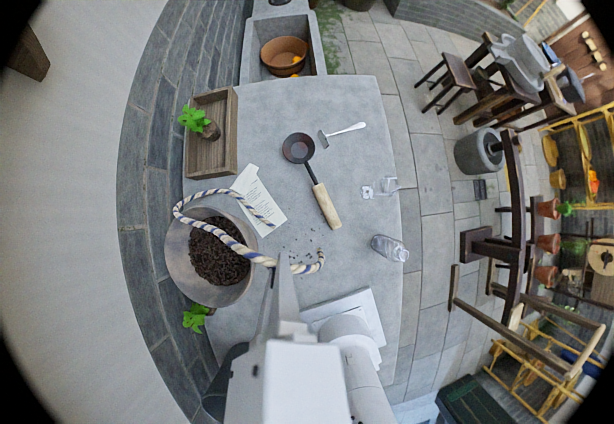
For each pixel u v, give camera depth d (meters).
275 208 0.361
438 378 1.091
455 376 1.088
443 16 1.019
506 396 0.621
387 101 1.164
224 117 0.359
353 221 0.361
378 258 0.359
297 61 0.852
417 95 1.167
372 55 1.178
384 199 0.362
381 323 0.354
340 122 0.367
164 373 0.194
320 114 0.368
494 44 0.498
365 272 0.358
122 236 0.200
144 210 0.257
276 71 0.912
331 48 1.179
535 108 0.615
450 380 1.087
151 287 0.241
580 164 0.793
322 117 0.368
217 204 0.362
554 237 0.592
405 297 1.123
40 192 0.074
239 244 0.168
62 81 0.077
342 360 0.228
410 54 1.180
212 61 0.489
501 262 1.128
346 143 0.366
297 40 0.871
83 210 0.135
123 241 0.201
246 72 0.711
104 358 0.106
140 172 0.248
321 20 1.192
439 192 1.145
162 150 0.307
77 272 0.113
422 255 1.135
